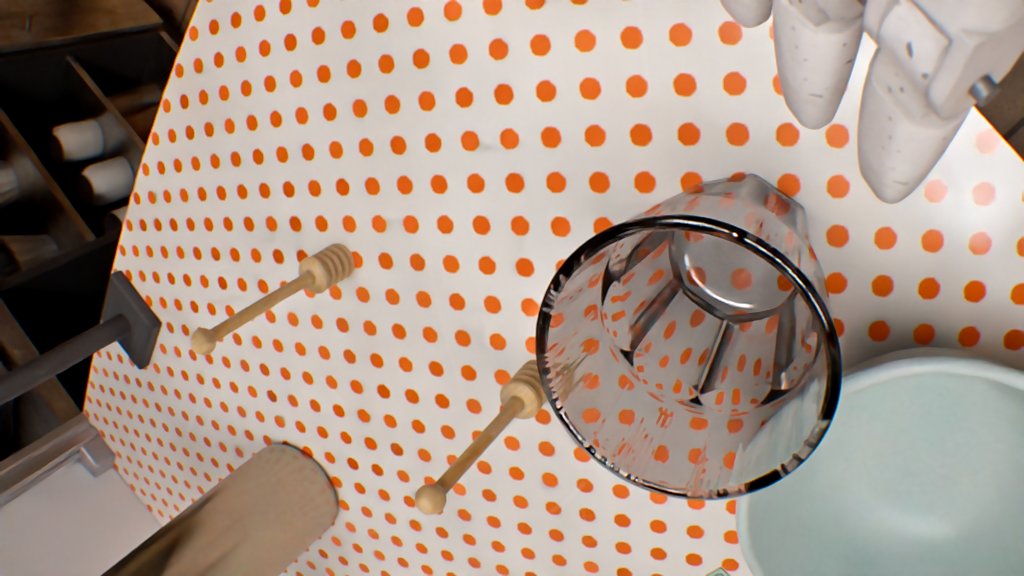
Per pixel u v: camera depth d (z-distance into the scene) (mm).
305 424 452
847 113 243
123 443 610
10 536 538
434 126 326
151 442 577
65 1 1215
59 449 593
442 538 433
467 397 378
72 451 603
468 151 323
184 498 586
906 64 67
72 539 571
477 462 393
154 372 526
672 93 272
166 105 407
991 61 60
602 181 299
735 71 257
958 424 253
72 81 1190
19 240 968
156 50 1386
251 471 432
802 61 93
